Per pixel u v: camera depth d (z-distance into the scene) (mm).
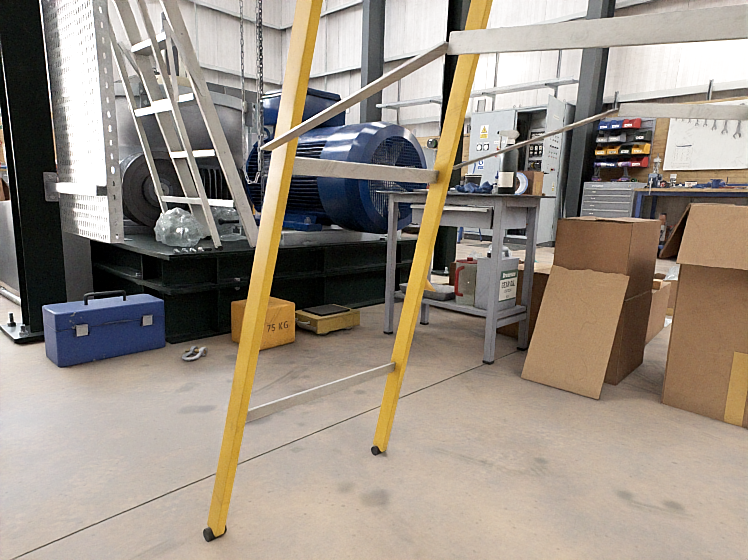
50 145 2295
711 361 1723
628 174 7231
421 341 2503
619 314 1899
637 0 7014
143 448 1404
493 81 8840
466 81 1038
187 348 2277
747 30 361
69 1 1934
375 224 2727
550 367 1982
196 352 2180
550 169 7135
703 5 6680
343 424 1578
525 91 8448
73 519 1107
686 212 1742
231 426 967
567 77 7400
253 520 1113
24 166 2239
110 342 2110
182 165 2786
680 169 6758
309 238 2923
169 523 1098
